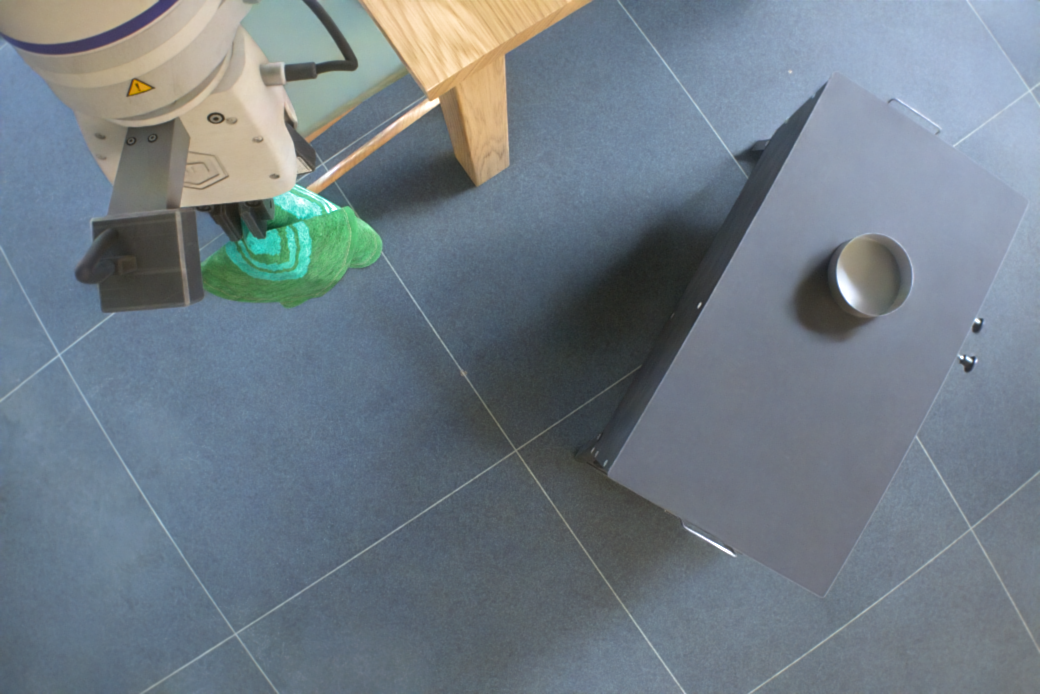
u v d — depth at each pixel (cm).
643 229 148.0
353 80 102.9
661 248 147.8
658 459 103.5
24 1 25.7
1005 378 147.0
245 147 40.5
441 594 145.6
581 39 149.2
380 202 148.1
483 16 73.3
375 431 146.6
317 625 145.4
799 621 145.4
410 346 147.2
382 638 145.3
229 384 146.9
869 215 104.7
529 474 146.4
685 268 147.7
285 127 42.3
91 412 146.7
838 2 149.6
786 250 104.5
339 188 148.2
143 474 146.3
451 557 145.8
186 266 34.9
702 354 104.0
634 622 145.4
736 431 103.6
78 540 145.8
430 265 147.7
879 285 105.2
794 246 104.5
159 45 30.5
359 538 146.0
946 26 149.5
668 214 148.1
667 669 145.1
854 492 103.4
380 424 146.7
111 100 32.3
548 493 146.3
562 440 146.6
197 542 145.9
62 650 145.0
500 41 73.2
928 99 148.9
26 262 147.8
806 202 104.7
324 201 63.2
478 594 145.6
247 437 146.6
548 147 148.5
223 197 44.6
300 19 103.2
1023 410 146.8
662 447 103.6
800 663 145.1
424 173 148.3
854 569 145.7
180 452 146.5
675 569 145.8
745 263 104.4
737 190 148.2
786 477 103.4
